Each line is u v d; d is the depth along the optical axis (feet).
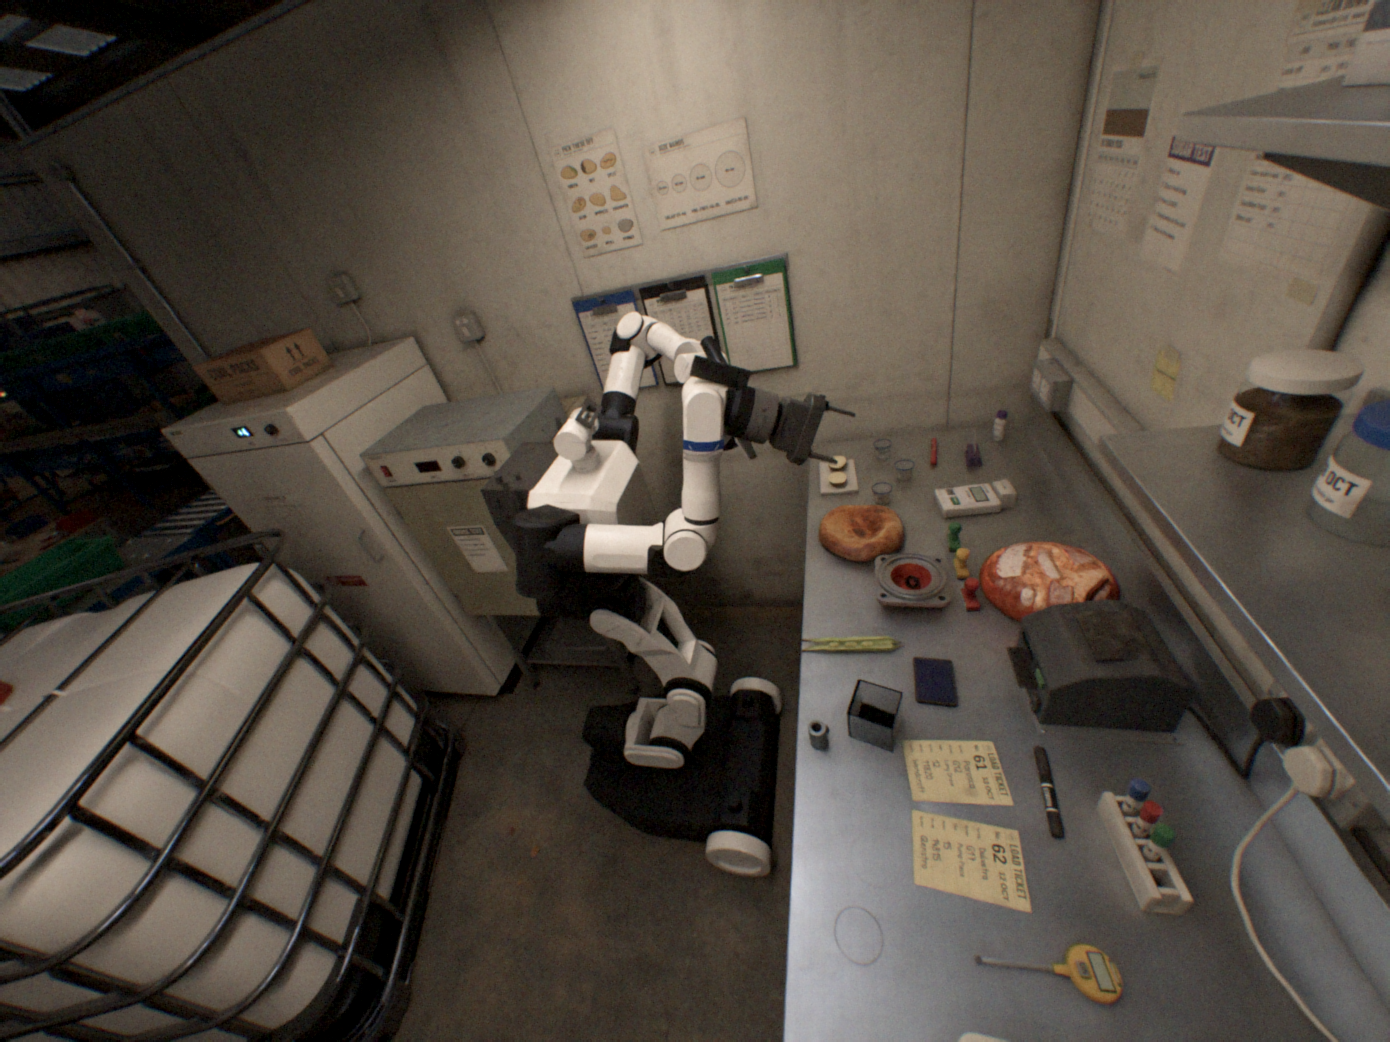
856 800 2.847
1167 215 3.001
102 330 13.937
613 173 4.902
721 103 4.411
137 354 14.051
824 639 3.668
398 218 5.631
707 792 5.440
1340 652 1.291
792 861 2.688
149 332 13.992
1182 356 2.947
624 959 4.926
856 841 2.691
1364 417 1.433
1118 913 2.242
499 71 4.621
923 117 4.179
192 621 4.472
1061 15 3.684
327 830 4.795
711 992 4.587
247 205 5.926
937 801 2.745
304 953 4.272
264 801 4.278
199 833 3.735
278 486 5.637
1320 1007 1.913
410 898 5.456
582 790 6.376
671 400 6.246
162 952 3.461
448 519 5.648
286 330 6.882
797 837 2.771
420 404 6.456
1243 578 1.512
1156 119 3.050
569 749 6.877
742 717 5.916
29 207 35.712
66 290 37.190
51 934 3.052
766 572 7.632
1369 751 1.120
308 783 4.734
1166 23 2.910
